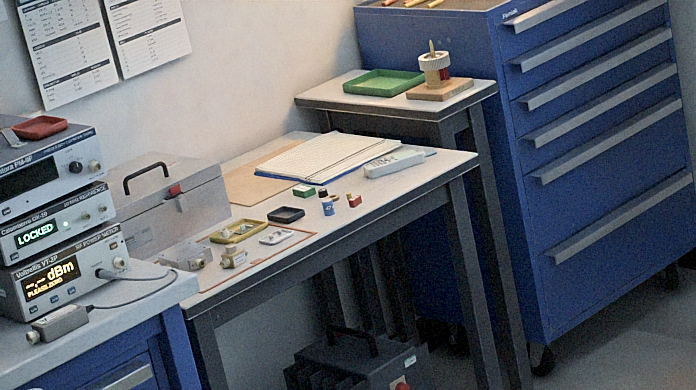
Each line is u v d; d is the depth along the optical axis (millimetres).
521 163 3751
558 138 3829
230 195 3502
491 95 3701
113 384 2697
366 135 3934
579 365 4027
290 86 3861
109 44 3506
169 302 2737
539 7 3726
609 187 3977
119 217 3190
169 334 2782
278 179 3537
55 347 2595
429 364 3641
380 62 3937
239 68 3752
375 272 4115
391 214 3346
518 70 3709
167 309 2773
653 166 4086
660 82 4069
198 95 3681
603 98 3899
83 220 2740
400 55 3875
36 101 3399
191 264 3118
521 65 3667
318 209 3312
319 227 3211
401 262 4061
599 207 3959
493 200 3714
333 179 3458
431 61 3575
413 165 3444
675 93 4119
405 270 4186
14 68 3356
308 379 3639
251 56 3772
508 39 3676
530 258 3808
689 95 4221
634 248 4070
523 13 3701
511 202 3784
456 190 3454
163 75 3610
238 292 3042
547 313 3873
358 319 4092
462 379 4086
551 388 3943
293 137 3822
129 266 2808
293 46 3854
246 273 3058
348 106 3722
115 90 3529
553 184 3834
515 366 3841
